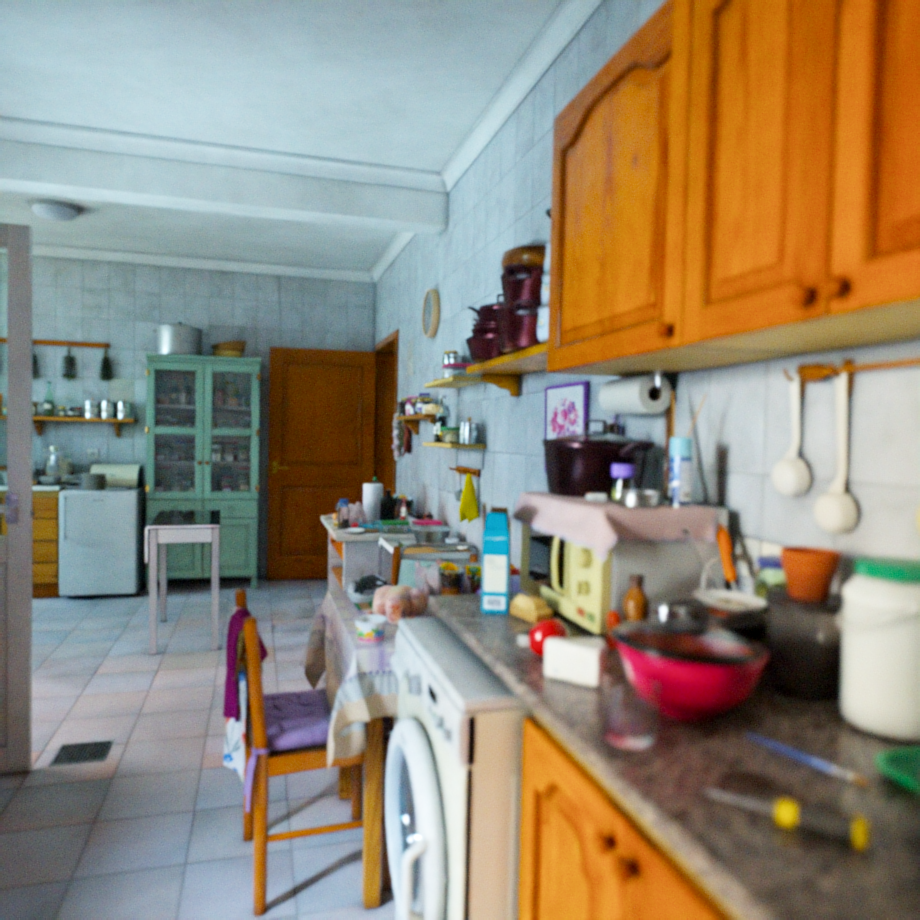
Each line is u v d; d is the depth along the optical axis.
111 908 1.964
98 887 2.053
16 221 5.179
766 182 1.120
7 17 2.598
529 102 2.905
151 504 5.734
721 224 1.228
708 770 0.934
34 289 5.846
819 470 1.389
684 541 1.557
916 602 1.017
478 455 3.514
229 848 2.259
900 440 1.215
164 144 3.654
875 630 1.052
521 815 1.335
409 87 3.055
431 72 2.924
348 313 6.560
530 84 2.857
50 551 5.455
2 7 2.536
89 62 2.904
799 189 1.065
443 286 4.213
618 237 1.578
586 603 1.567
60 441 5.944
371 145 3.676
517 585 2.594
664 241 1.414
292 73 2.957
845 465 1.316
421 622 1.830
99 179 3.615
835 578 1.348
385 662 1.923
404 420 4.764
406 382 5.218
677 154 1.357
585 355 1.727
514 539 3.013
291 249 5.799
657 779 0.906
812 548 1.299
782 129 1.087
